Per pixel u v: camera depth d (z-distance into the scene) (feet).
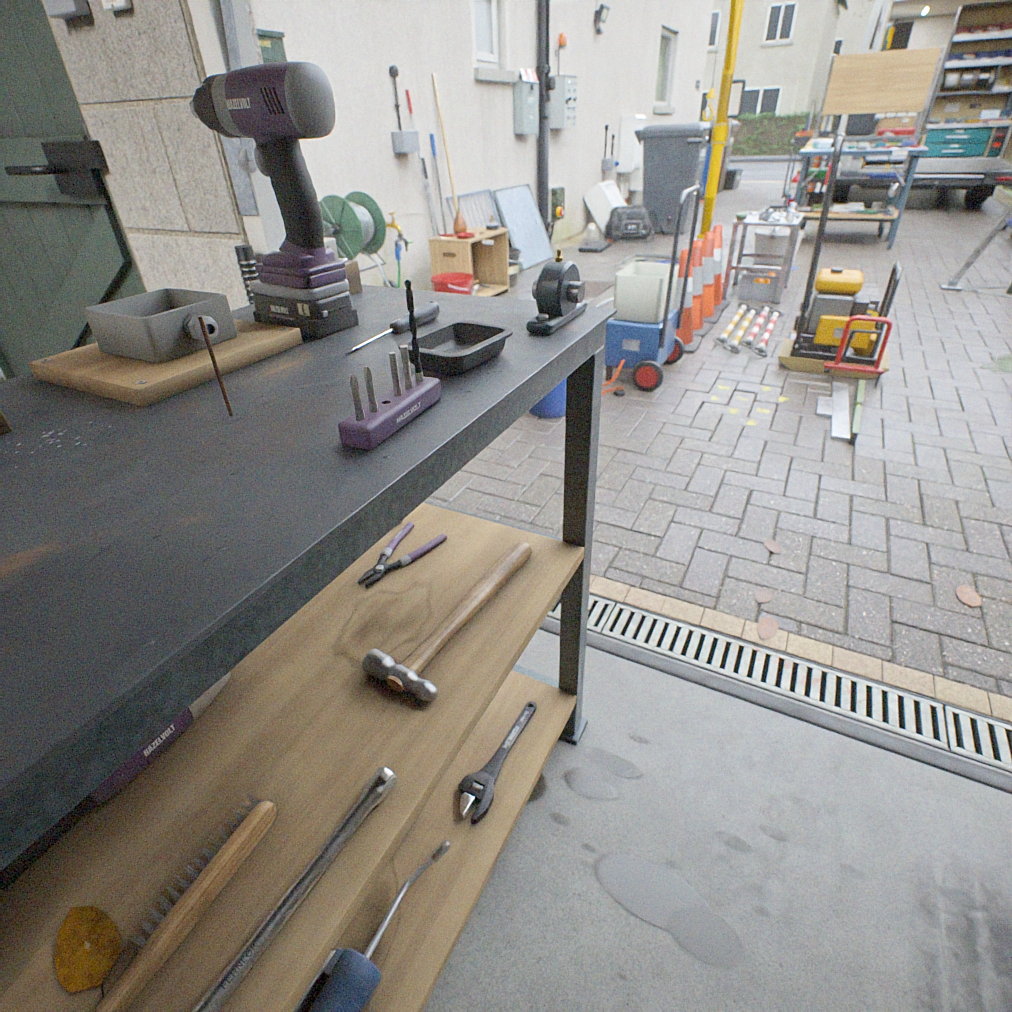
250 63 3.310
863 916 2.981
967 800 3.464
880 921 2.960
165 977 1.515
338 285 2.245
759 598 4.973
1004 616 4.716
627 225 19.707
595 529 5.936
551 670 4.396
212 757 2.050
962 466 6.723
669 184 20.275
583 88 19.631
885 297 9.110
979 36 21.809
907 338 10.602
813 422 7.818
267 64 1.833
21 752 0.753
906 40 25.032
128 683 0.843
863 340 8.821
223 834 1.743
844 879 3.128
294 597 1.149
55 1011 1.463
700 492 6.439
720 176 31.939
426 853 2.875
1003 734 3.829
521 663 4.463
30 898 1.684
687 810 3.469
